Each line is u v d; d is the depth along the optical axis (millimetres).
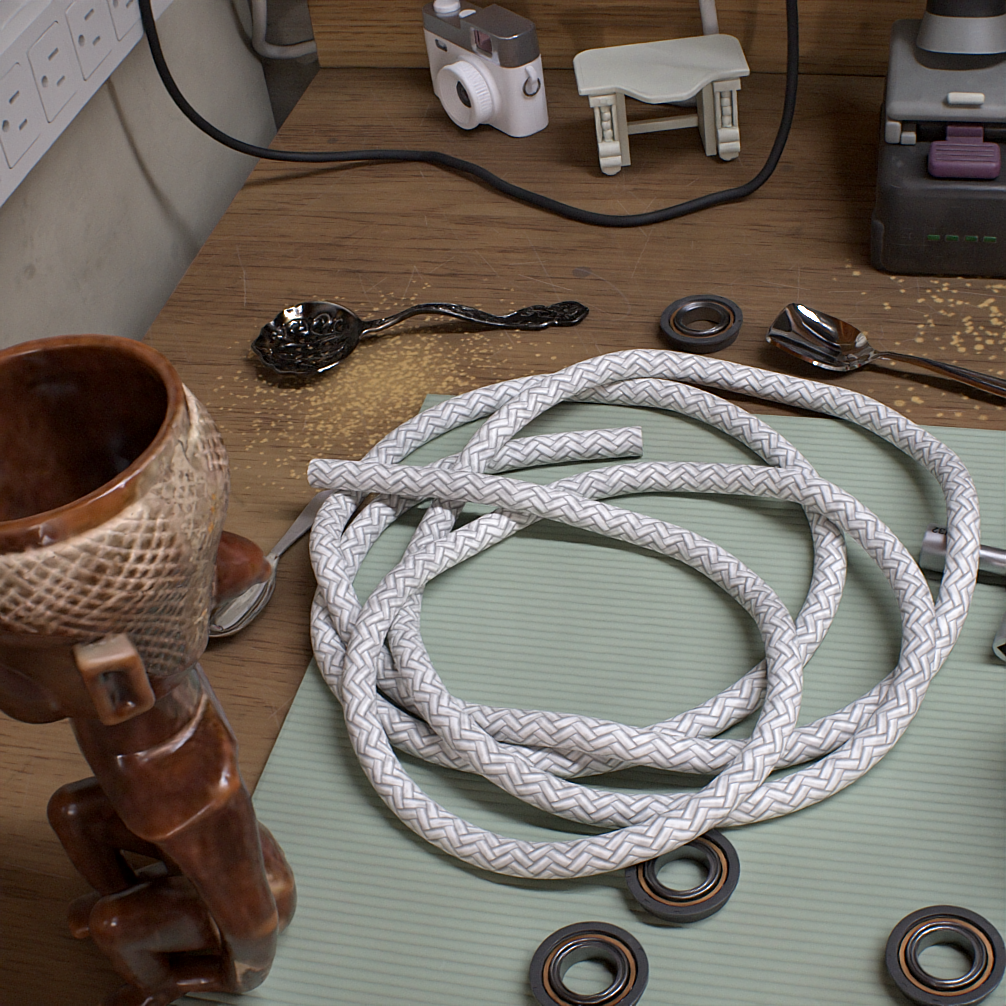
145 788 442
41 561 373
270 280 800
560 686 586
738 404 692
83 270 804
